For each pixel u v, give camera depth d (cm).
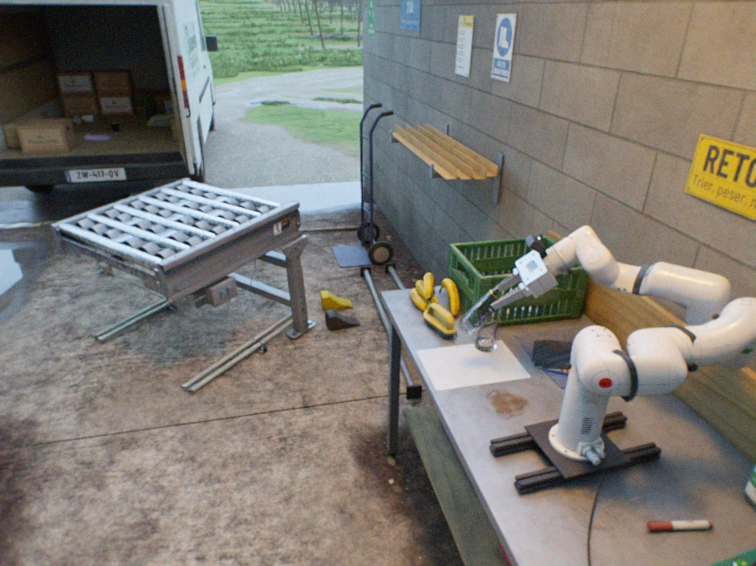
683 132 153.1
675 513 118.3
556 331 184.9
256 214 292.7
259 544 202.0
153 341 324.7
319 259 432.5
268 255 317.2
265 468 235.4
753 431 130.4
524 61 235.7
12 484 226.8
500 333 183.9
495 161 273.5
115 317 349.7
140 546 201.0
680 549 110.4
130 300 370.1
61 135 509.4
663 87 158.8
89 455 241.7
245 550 199.7
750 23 129.8
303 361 307.1
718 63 139.6
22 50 585.4
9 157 497.5
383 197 522.3
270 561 195.8
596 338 115.5
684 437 139.5
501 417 145.9
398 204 469.5
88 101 681.6
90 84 673.8
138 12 680.3
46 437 251.7
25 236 472.5
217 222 287.0
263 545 201.6
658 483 125.8
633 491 123.7
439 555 198.4
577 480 126.5
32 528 207.7
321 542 202.9
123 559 196.2
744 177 134.8
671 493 123.2
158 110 703.9
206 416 265.3
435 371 164.3
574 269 183.0
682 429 142.1
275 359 308.7
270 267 418.6
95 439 250.7
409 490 225.1
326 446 247.5
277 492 223.8
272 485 227.1
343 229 487.9
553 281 144.0
